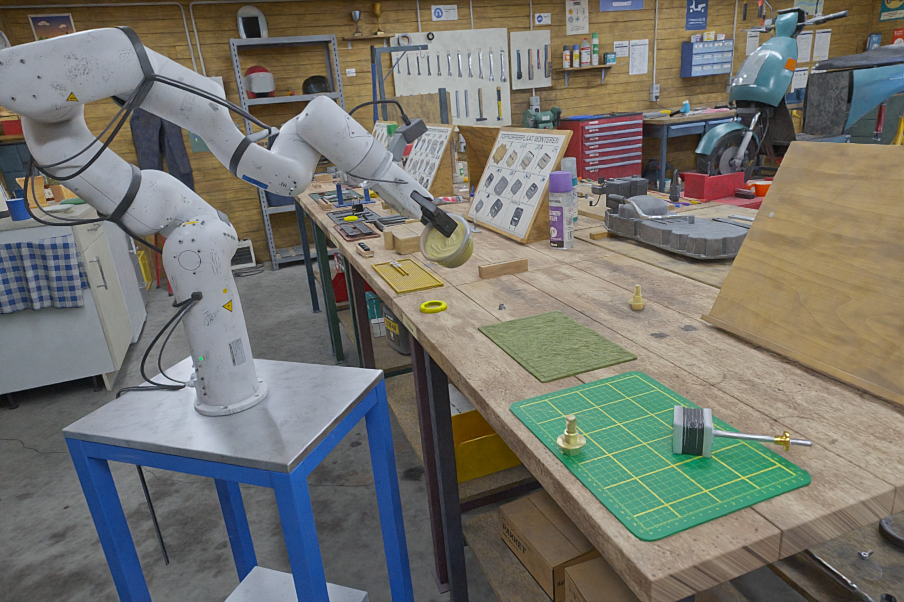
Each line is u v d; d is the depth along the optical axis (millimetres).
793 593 1565
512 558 1393
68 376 2992
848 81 3874
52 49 780
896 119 6451
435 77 5421
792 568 1262
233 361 998
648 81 6239
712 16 6277
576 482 664
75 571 1864
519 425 785
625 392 838
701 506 607
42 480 2357
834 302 854
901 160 829
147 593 1144
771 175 6726
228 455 886
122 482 2294
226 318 976
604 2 5818
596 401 821
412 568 1751
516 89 5768
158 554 1901
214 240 936
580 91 6006
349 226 2056
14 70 770
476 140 2325
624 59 6072
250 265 5222
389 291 1375
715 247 1339
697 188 3848
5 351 2865
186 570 1824
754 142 3940
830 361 836
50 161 863
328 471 2244
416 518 1954
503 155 1932
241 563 1412
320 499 2090
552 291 1280
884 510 622
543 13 5641
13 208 2738
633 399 818
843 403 773
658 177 6267
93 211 3206
